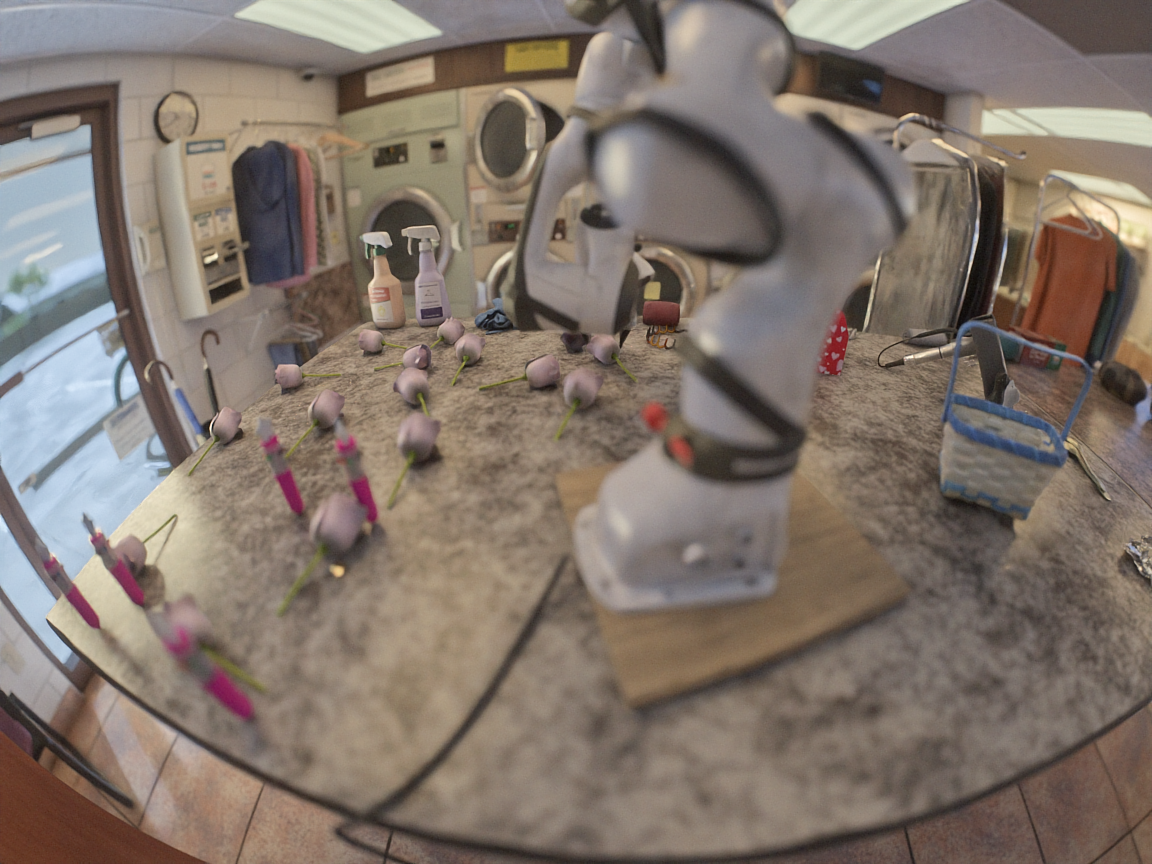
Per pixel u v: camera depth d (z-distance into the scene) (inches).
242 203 57.01
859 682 12.37
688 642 13.44
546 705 11.93
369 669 12.13
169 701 8.59
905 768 9.54
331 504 15.98
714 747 10.88
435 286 40.77
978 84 64.47
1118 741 27.83
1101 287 44.05
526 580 16.18
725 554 14.88
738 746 10.87
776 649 13.11
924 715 10.94
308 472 21.05
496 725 11.19
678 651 13.15
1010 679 11.31
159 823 18.17
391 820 8.14
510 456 23.21
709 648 13.23
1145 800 18.48
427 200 98.51
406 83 82.67
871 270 109.05
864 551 16.81
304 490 19.71
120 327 40.79
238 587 13.80
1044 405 32.94
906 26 50.77
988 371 28.87
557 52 81.49
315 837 26.06
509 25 70.52
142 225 37.47
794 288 11.65
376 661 12.44
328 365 34.41
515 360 34.66
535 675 12.80
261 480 20.08
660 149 8.52
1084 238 45.71
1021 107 65.51
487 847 8.19
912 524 19.00
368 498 17.19
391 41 66.87
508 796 9.37
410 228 37.58
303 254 65.03
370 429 25.16
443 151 93.47
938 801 8.38
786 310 11.65
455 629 14.01
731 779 10.01
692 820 9.03
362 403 28.13
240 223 58.82
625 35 14.88
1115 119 42.24
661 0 9.83
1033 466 16.31
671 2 10.19
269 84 57.20
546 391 29.93
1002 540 17.62
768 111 8.78
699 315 13.29
